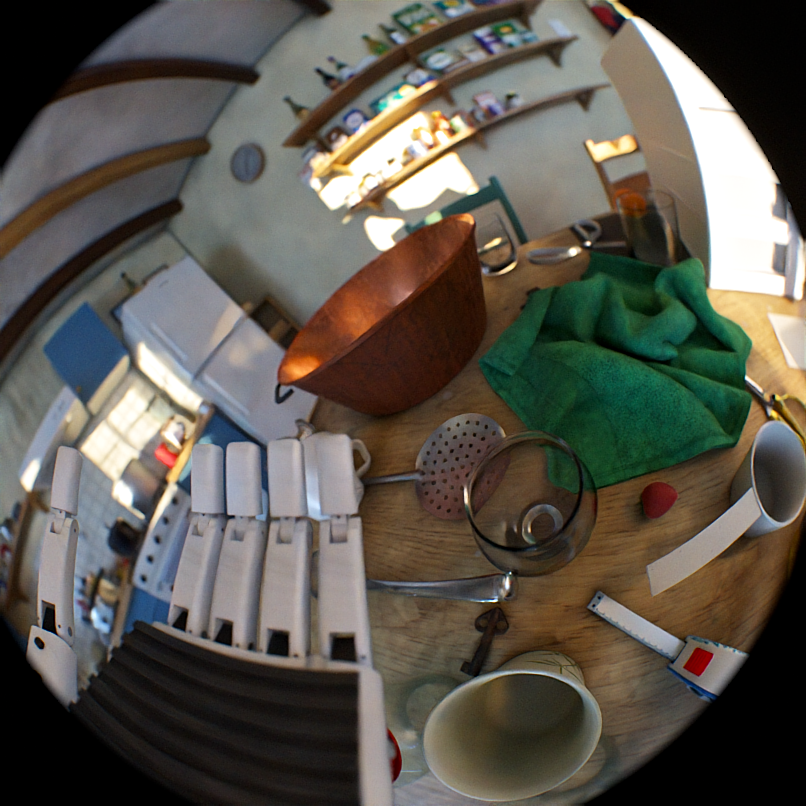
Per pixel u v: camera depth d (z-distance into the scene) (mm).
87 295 908
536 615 111
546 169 916
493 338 324
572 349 171
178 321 1111
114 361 959
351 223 1472
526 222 1205
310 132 961
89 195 423
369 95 806
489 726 56
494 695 78
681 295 113
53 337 559
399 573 201
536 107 627
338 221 1472
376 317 550
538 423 185
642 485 112
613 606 77
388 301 540
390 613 176
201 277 1269
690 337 116
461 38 409
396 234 1482
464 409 283
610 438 148
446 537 199
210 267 1864
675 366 115
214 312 1320
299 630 52
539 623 106
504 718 60
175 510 907
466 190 1171
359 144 999
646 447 120
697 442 77
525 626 110
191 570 61
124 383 1167
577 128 635
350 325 539
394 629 162
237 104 786
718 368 77
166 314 1051
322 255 1682
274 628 51
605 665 53
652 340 120
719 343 86
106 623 335
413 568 197
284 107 859
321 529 82
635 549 92
